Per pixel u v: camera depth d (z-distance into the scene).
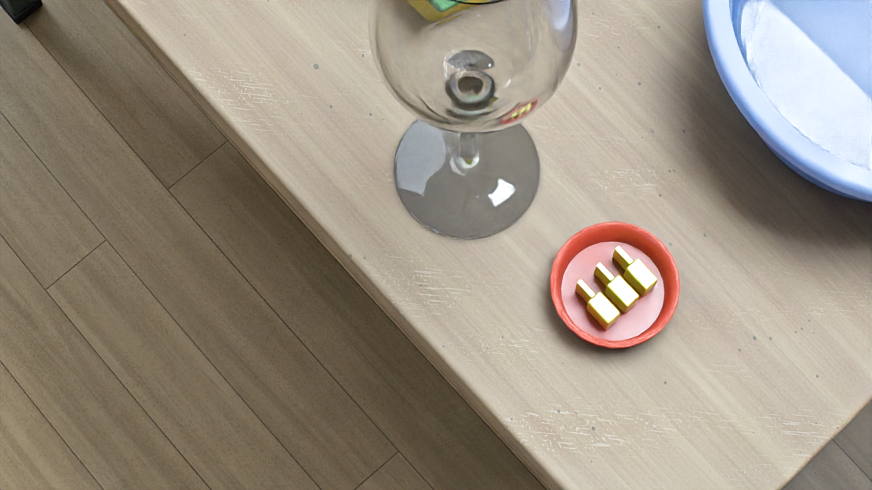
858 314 0.762
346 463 1.465
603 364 0.754
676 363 0.754
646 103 0.797
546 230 0.775
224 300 1.514
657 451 0.741
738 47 0.724
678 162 0.787
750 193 0.782
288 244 1.532
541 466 0.740
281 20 0.811
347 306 1.512
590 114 0.795
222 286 1.518
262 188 1.550
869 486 1.457
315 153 0.788
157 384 1.488
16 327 1.504
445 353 0.756
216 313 1.510
